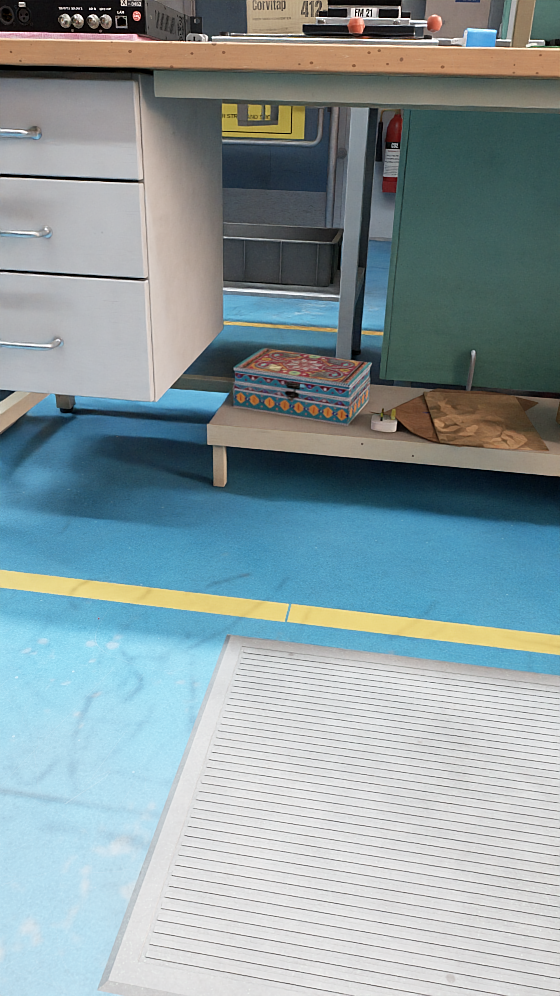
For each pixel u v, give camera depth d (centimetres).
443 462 144.4
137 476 159.6
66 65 96.8
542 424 154.8
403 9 418.6
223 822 82.0
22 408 165.9
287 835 80.8
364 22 104.7
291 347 251.4
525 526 144.7
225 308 298.9
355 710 98.1
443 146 161.5
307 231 223.7
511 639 112.9
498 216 165.9
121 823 81.9
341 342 194.4
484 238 168.4
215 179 145.0
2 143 105.7
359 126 171.4
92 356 118.0
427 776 88.6
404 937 71.0
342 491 156.0
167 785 86.7
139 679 102.7
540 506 152.4
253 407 157.1
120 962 68.2
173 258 123.2
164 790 86.1
